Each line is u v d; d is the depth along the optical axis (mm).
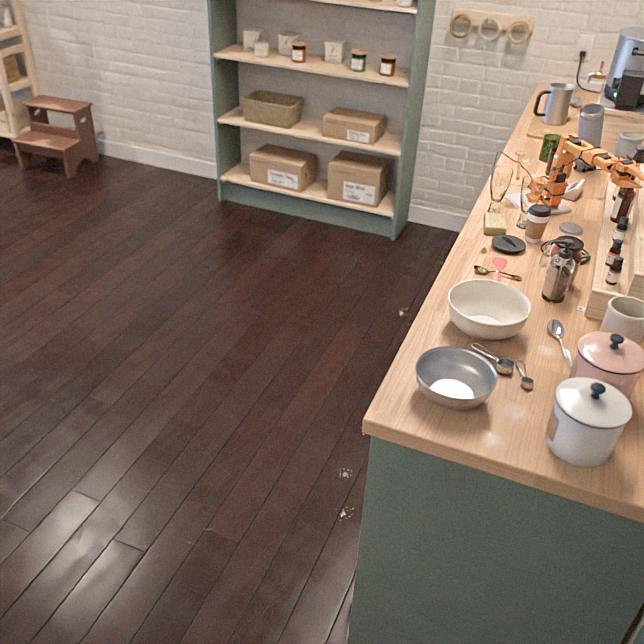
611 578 1362
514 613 1539
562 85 2830
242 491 2348
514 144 2674
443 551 1520
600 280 1724
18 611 1966
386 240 3859
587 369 1390
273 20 3740
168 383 2793
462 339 1612
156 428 2581
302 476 2413
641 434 1372
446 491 1413
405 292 3421
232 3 3730
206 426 2599
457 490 1399
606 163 1867
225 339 3050
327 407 2709
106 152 4698
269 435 2571
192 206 4120
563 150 2036
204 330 3099
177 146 4448
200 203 4158
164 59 4140
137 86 4319
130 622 1949
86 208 4046
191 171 4501
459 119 3634
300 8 3646
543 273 1875
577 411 1245
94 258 3581
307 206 4000
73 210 4019
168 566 2100
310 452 2508
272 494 2342
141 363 2891
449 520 1457
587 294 1794
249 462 2458
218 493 2338
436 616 1662
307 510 2292
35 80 4575
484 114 3568
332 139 3693
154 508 2277
